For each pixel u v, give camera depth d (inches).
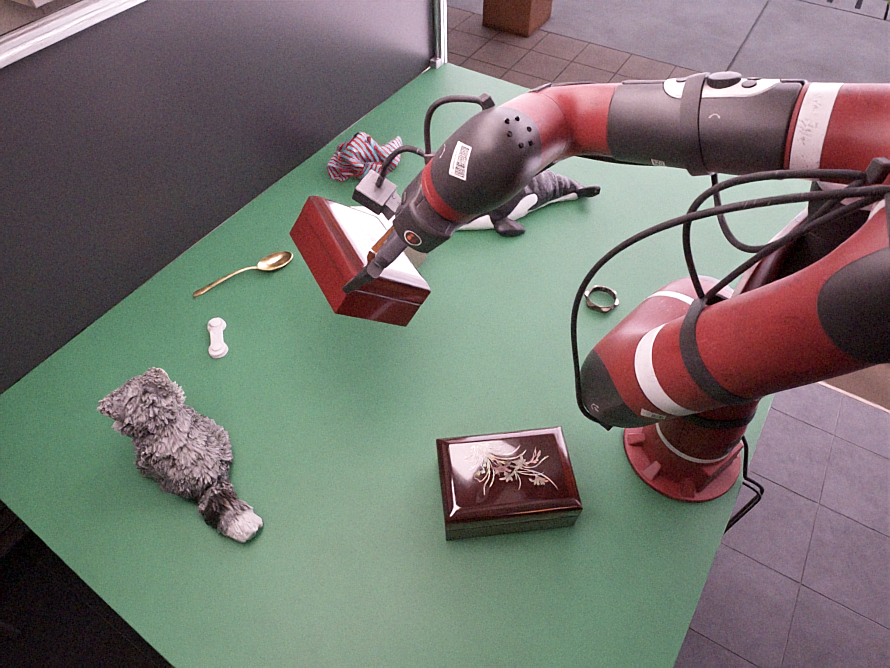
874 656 63.85
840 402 84.37
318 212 37.48
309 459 41.68
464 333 48.61
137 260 50.92
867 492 75.77
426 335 48.52
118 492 40.23
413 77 73.99
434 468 41.16
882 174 17.42
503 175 23.14
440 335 48.51
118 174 45.84
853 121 19.21
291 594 36.01
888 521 73.31
